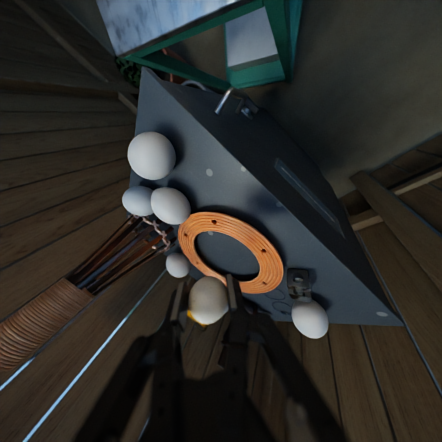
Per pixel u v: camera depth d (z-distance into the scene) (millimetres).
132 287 440
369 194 718
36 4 881
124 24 280
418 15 558
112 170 601
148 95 189
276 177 257
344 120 805
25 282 333
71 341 327
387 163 832
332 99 778
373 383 377
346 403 388
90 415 72
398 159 755
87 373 318
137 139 175
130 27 278
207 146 195
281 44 349
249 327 102
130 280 446
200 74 555
